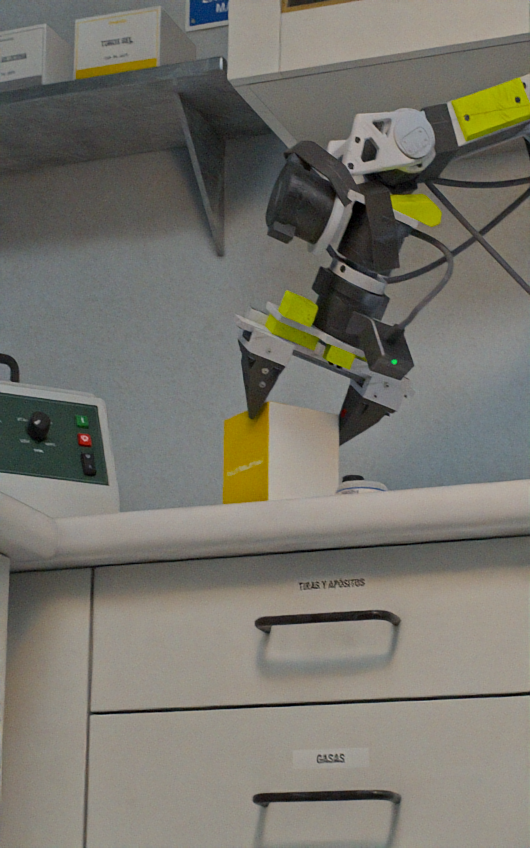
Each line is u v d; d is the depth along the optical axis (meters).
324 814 1.960
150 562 2.086
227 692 2.021
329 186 2.070
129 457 2.774
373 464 2.647
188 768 2.019
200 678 2.034
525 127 2.222
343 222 2.065
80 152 2.862
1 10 3.002
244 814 1.988
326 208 2.060
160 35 2.704
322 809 1.961
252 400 2.110
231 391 2.740
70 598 2.103
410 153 2.090
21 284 2.891
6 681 2.109
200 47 2.869
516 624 1.932
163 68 2.645
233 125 2.771
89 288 2.851
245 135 2.801
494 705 1.923
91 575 2.103
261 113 2.569
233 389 2.740
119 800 2.037
